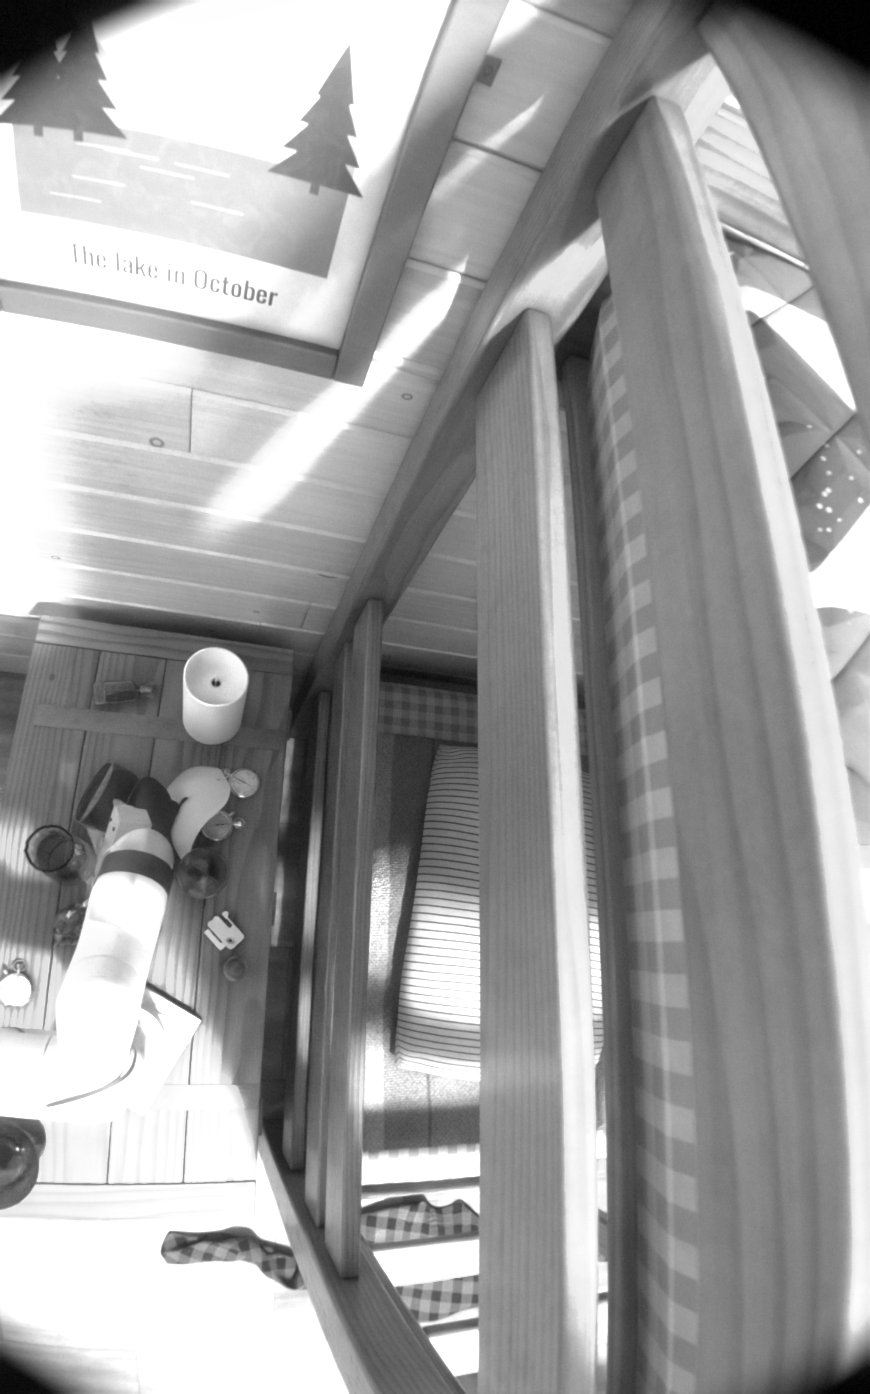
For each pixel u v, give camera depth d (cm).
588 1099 36.6
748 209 48.5
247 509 97.8
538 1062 39.0
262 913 117.0
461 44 40.4
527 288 53.3
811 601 26.6
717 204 48.3
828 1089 20.7
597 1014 120.7
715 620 29.3
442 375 70.4
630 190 39.8
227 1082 107.0
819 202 24.7
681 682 31.0
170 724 121.3
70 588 120.0
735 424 29.2
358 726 100.3
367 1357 58.5
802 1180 20.9
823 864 22.8
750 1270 22.0
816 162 24.7
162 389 75.2
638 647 44.9
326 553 109.0
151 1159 99.7
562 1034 37.4
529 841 43.6
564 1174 35.0
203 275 60.1
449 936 116.0
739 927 25.8
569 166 44.4
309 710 156.7
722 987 26.1
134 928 70.1
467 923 117.1
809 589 26.8
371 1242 145.4
